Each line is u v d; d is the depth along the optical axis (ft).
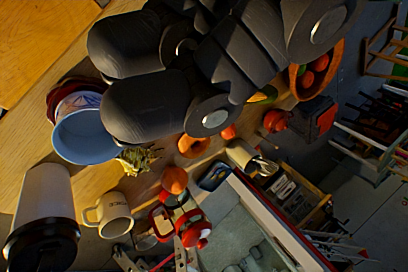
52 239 0.947
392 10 7.324
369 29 7.169
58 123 0.882
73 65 1.135
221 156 2.371
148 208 2.168
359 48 7.508
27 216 1.006
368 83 9.779
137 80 0.166
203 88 0.172
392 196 12.434
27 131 1.186
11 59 1.648
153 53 0.201
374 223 12.271
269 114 2.261
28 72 1.751
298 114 5.625
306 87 2.235
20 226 0.941
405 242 11.230
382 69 9.785
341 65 7.466
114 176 1.702
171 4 0.192
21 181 1.318
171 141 1.836
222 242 10.649
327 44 0.172
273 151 8.210
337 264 6.431
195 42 0.214
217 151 2.279
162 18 0.198
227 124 0.216
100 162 1.100
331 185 14.398
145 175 1.887
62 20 1.690
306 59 0.177
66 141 1.051
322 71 2.335
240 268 14.806
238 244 12.314
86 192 1.636
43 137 1.249
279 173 9.783
